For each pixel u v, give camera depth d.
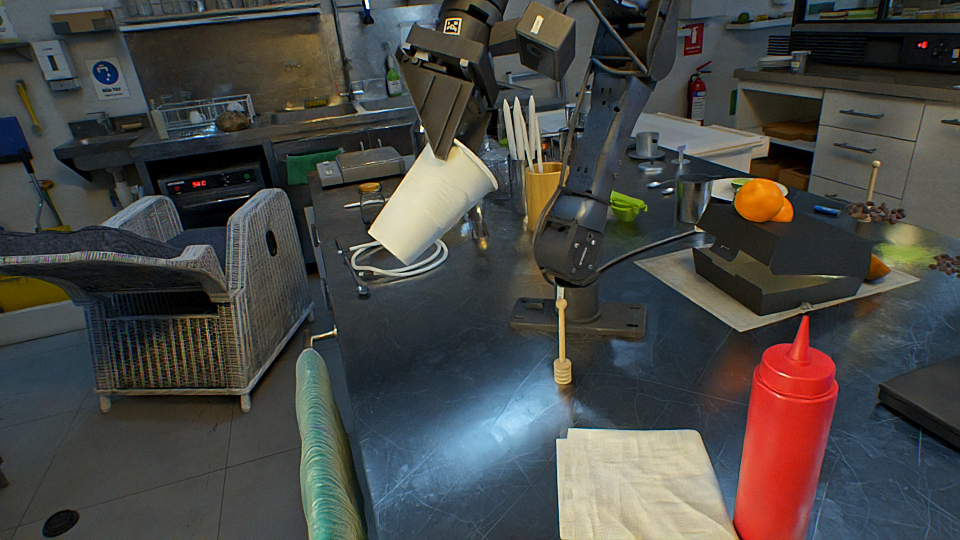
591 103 0.721
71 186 3.079
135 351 2.123
